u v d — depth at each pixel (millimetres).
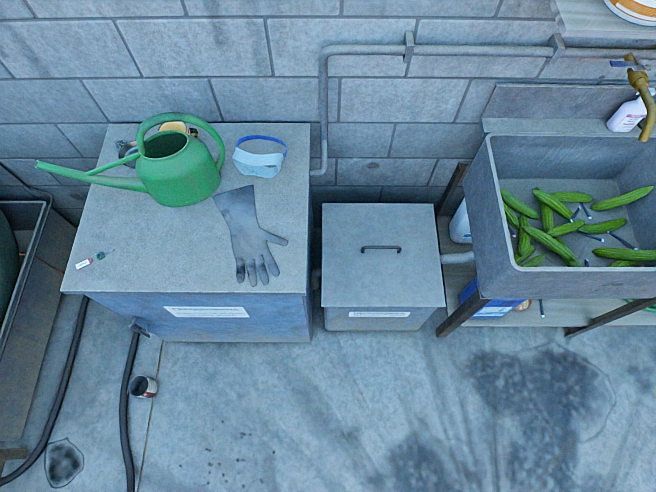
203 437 1705
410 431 1716
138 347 1864
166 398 1771
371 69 1200
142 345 1868
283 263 1159
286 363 1835
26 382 1677
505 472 1648
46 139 1488
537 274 1131
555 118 1332
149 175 1102
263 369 1824
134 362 1836
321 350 1860
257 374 1815
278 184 1272
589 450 1681
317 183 1757
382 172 1678
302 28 1077
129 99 1308
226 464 1662
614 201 1403
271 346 1868
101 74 1216
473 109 1347
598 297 1325
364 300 1504
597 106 1280
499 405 1758
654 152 1337
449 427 1722
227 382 1800
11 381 1595
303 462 1666
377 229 1629
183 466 1658
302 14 1041
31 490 1617
